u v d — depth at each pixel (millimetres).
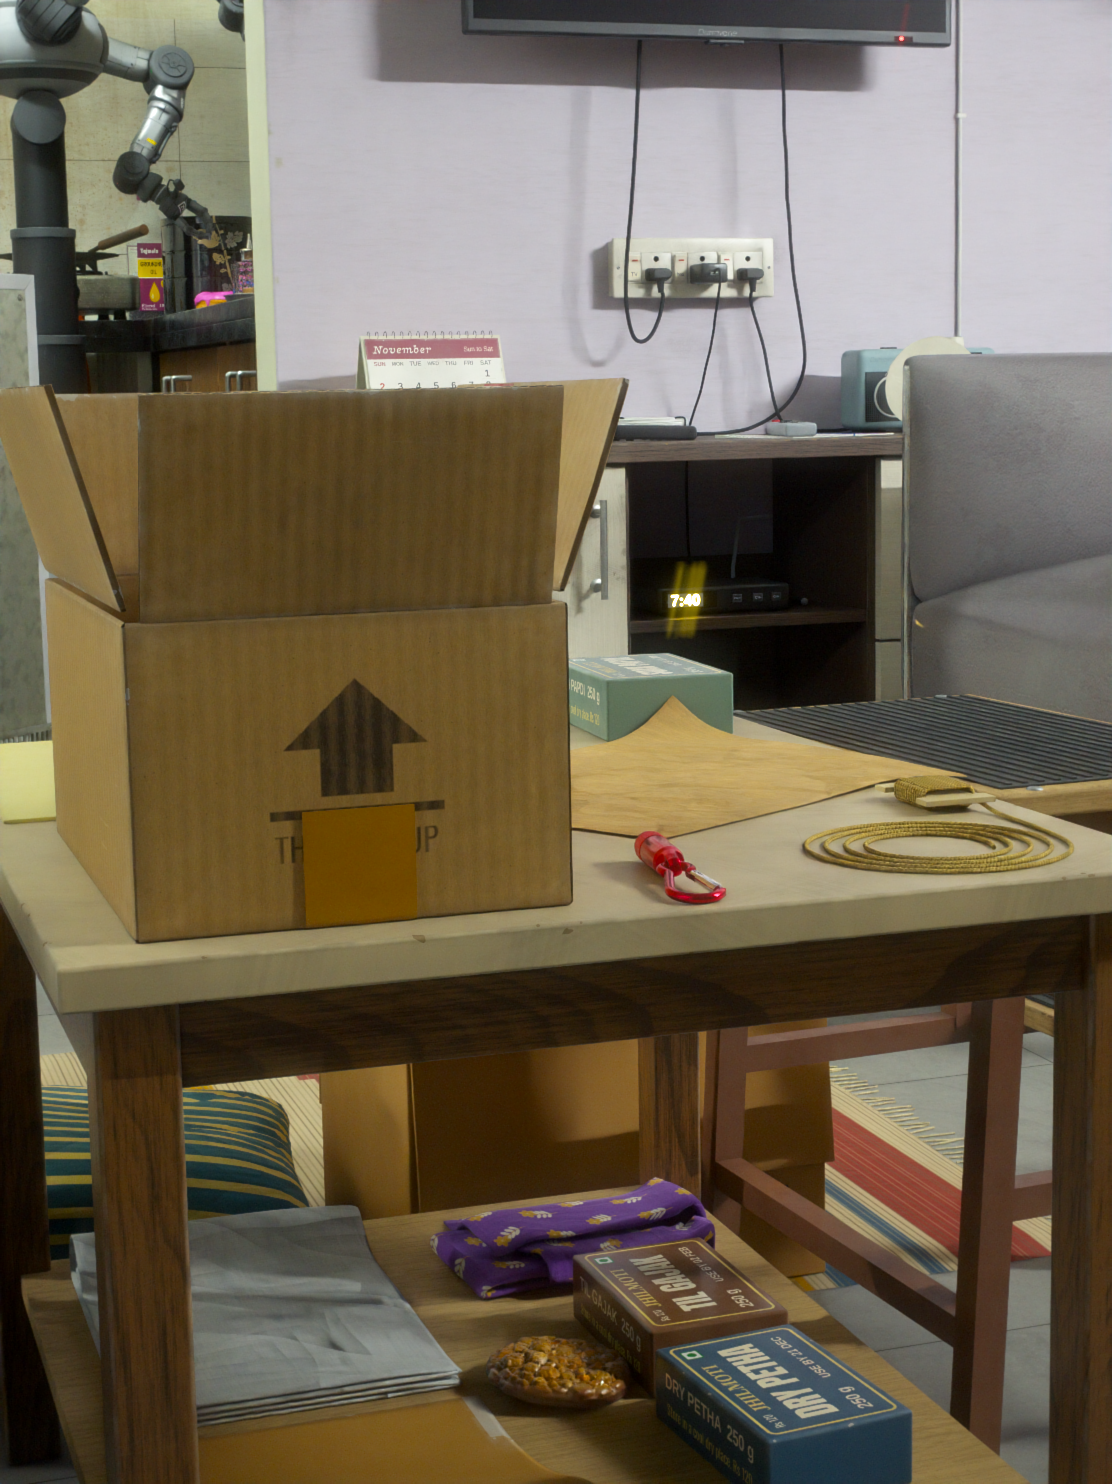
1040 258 3646
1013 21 3581
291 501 960
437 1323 1455
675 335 3478
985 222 3609
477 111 3343
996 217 3614
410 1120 1737
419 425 965
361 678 990
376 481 968
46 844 1200
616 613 3127
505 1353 1362
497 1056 1746
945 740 1538
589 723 1544
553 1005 1028
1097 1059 1109
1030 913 1071
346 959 973
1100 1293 1127
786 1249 1854
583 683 1553
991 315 3633
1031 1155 2152
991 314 3632
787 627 3520
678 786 1315
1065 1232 1139
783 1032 1820
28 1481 1542
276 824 987
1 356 3137
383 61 3292
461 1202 1737
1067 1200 1136
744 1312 1358
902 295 3582
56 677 1179
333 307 3315
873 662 3274
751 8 3314
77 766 1118
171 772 970
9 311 3146
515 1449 1270
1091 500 2880
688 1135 1687
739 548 3553
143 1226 976
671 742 1480
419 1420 1316
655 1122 1678
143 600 956
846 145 3523
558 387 979
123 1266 976
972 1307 1403
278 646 978
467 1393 1352
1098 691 2543
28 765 1446
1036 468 2877
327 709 987
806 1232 1593
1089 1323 1127
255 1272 1515
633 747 1462
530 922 1003
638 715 1511
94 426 1220
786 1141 1821
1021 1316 1782
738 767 1378
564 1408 1330
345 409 952
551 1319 1458
